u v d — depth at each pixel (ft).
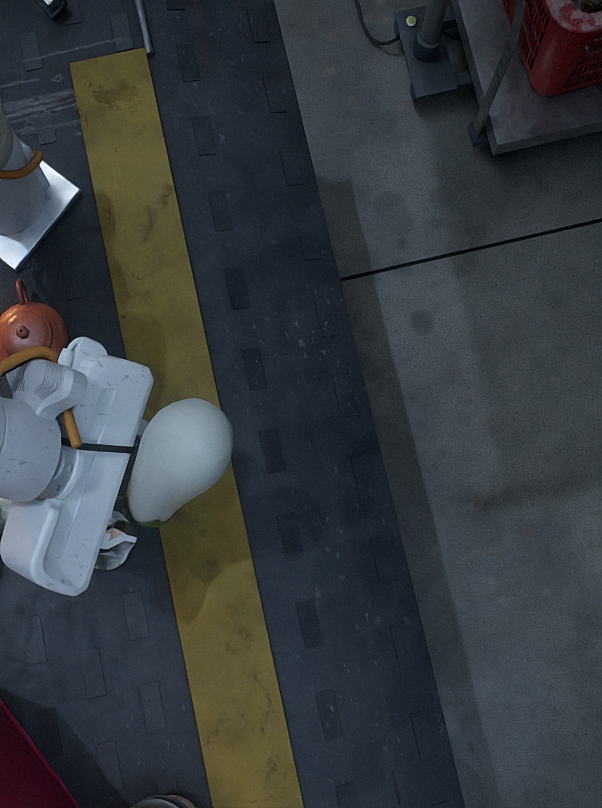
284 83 4.147
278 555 3.647
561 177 6.543
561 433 6.219
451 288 6.387
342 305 3.977
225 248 3.882
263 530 3.658
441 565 6.053
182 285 3.807
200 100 4.007
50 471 2.455
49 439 2.450
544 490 6.150
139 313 3.784
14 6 4.041
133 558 3.631
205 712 3.512
